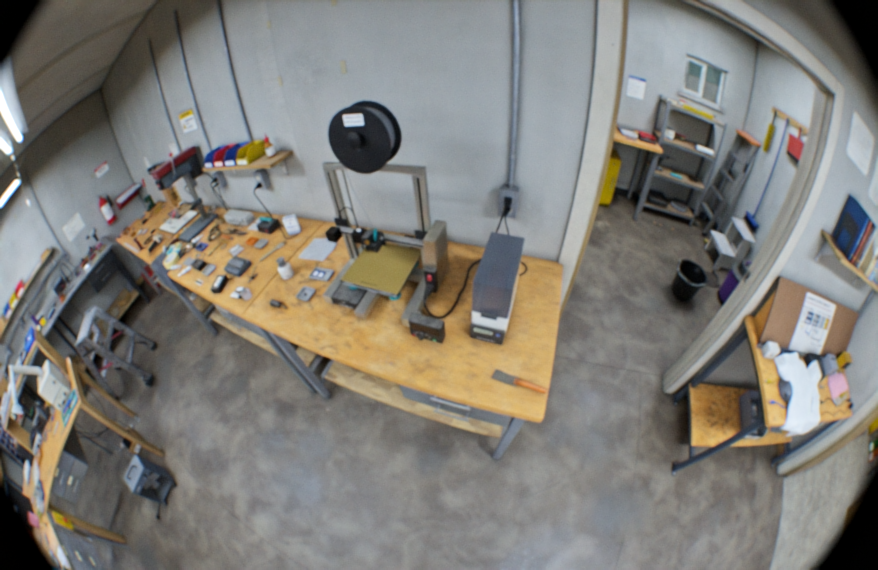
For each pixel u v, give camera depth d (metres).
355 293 1.086
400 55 0.834
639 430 1.401
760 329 0.813
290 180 1.423
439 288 1.147
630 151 2.860
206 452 1.394
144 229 1.866
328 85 0.985
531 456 1.419
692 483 1.042
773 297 0.748
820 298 0.562
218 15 0.770
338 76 0.947
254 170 1.462
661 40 1.812
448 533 1.148
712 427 1.095
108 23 0.437
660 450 1.271
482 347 0.951
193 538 0.910
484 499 1.273
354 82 0.951
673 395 1.501
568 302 2.174
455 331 1.003
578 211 1.007
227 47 0.915
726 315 1.038
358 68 0.906
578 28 0.594
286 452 1.472
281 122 1.175
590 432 1.462
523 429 1.541
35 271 0.957
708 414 1.161
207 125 1.323
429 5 0.680
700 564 0.600
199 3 0.724
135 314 2.321
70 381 0.760
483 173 1.062
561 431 1.499
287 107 1.108
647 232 2.734
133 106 1.394
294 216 1.415
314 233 1.468
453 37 0.743
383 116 0.715
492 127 0.926
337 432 1.584
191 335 2.118
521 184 1.037
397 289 1.017
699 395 1.265
